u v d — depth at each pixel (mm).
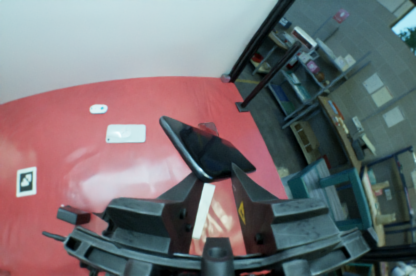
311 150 1961
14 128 193
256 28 485
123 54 387
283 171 1858
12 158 170
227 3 350
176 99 554
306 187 688
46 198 209
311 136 2078
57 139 284
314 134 2172
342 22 1318
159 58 481
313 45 332
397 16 595
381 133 1301
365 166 1468
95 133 359
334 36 1529
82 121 348
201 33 445
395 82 976
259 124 2046
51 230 183
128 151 392
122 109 435
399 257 142
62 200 236
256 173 565
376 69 1164
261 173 576
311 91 2221
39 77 239
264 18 441
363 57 1056
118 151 377
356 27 1174
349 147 1423
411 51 640
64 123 311
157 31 370
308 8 1668
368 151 1512
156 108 498
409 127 916
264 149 643
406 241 799
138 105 470
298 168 2039
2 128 159
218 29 449
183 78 623
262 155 622
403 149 1001
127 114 437
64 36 207
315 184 734
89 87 400
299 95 2044
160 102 516
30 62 179
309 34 1880
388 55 944
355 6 1024
